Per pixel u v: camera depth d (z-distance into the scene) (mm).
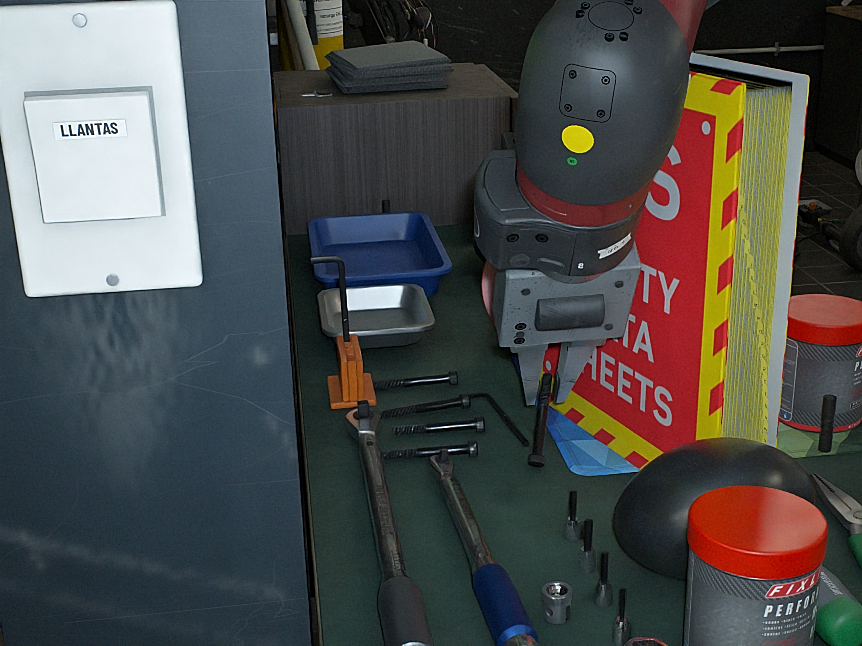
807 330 946
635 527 760
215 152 485
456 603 767
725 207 774
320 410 1044
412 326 1144
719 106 761
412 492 904
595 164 669
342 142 1535
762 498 692
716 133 769
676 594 771
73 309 500
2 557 536
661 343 866
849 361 949
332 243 1488
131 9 454
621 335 865
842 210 4643
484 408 1039
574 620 747
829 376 953
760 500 690
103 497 532
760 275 803
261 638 569
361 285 1285
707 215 792
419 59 1588
